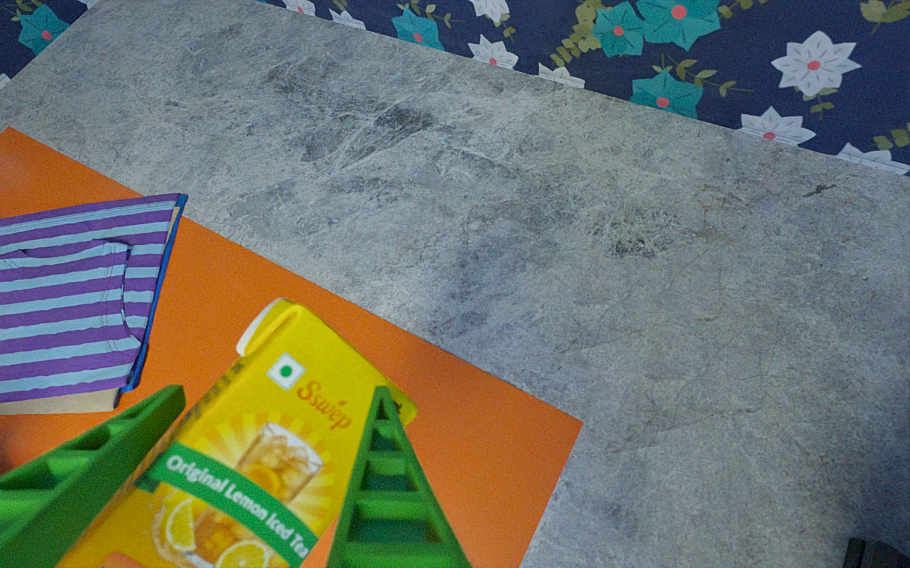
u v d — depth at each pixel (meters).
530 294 0.421
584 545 0.336
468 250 0.449
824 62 0.368
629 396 0.372
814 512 0.323
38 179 0.585
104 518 0.120
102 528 0.118
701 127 0.466
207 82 0.613
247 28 0.648
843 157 0.427
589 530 0.339
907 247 0.387
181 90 0.614
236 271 0.480
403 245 0.463
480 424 0.380
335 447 0.147
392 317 0.433
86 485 0.109
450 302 0.430
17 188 0.584
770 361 0.367
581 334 0.399
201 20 0.672
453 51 0.561
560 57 0.490
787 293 0.386
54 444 0.432
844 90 0.378
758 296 0.389
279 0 0.645
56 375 0.447
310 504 0.142
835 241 0.398
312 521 0.142
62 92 0.653
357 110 0.550
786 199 0.421
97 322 0.465
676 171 0.450
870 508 0.319
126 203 0.536
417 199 0.483
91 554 0.116
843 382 0.353
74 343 0.459
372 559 0.088
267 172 0.531
